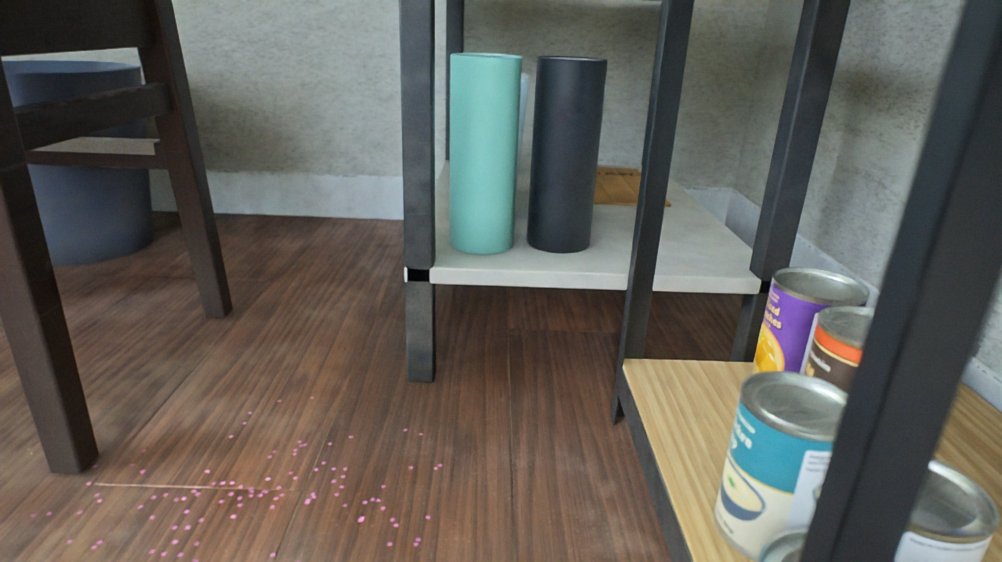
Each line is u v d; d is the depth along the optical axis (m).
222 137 1.203
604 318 0.865
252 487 0.531
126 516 0.495
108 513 0.498
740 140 1.205
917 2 0.717
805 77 0.569
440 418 0.633
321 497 0.523
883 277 0.208
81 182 0.931
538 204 0.684
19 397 0.640
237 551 0.467
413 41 0.557
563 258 0.680
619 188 0.972
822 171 0.911
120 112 0.600
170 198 1.237
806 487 0.359
